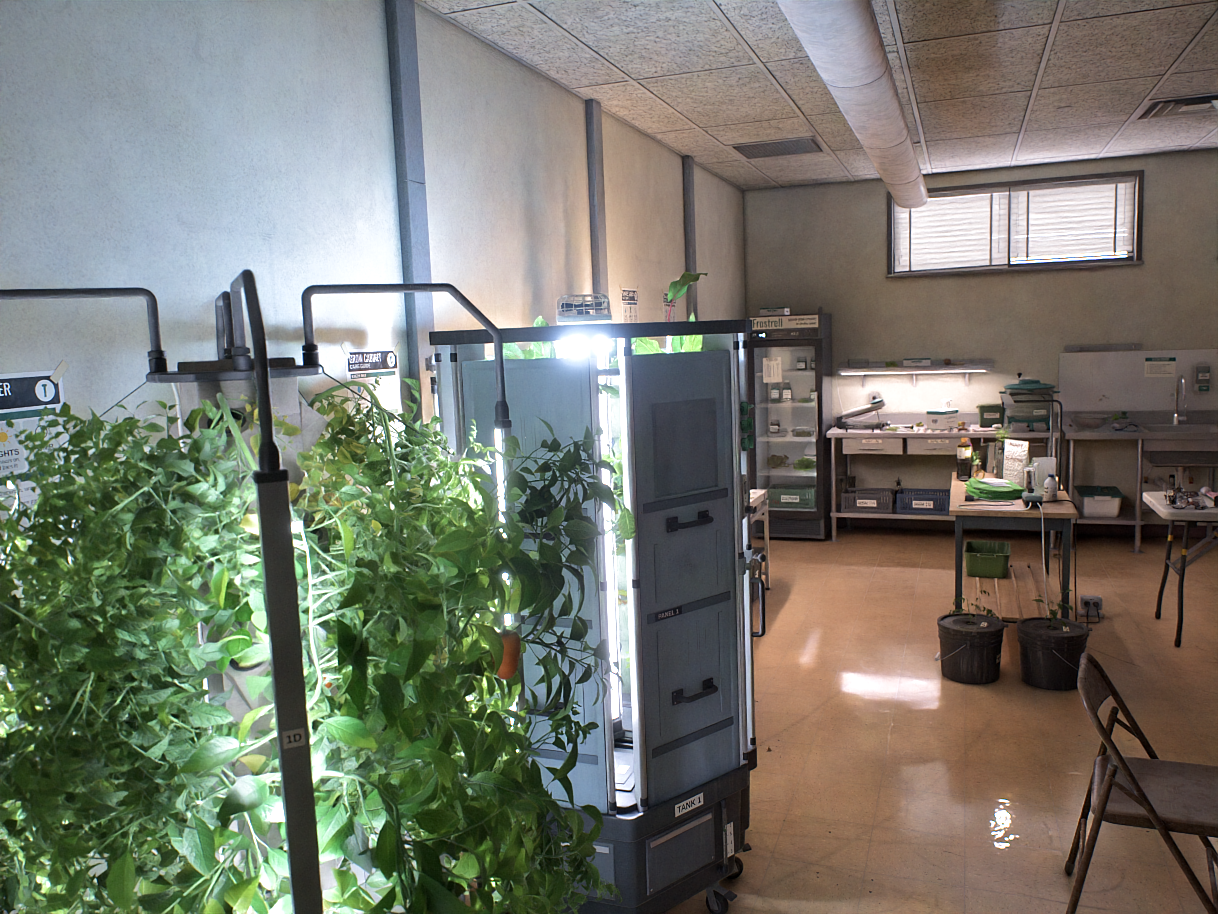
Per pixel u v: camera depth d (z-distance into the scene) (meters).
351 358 3.021
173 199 2.339
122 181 2.197
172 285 2.337
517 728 1.672
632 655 2.593
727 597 2.768
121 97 2.193
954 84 4.857
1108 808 2.608
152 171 2.278
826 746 4.042
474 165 3.771
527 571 1.522
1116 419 7.427
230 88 2.517
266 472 1.155
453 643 1.516
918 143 6.383
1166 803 2.622
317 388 2.864
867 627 5.600
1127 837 3.249
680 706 2.679
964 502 5.094
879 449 7.577
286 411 1.547
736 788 2.820
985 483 5.297
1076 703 4.386
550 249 4.467
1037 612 4.975
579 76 4.428
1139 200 7.295
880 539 7.860
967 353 7.871
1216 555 6.924
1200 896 2.490
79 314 2.092
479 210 3.812
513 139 4.094
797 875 3.101
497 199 3.958
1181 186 7.201
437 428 3.132
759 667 5.012
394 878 1.375
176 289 2.349
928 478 8.107
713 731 2.771
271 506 1.162
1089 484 7.686
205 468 1.258
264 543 1.163
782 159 6.841
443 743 1.472
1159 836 3.247
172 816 1.323
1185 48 4.377
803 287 8.255
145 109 2.257
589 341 2.437
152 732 1.198
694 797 2.706
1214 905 2.545
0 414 1.921
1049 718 4.234
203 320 2.433
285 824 1.208
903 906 2.915
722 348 2.711
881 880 3.055
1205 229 7.184
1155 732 4.051
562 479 1.590
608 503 1.610
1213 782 2.715
